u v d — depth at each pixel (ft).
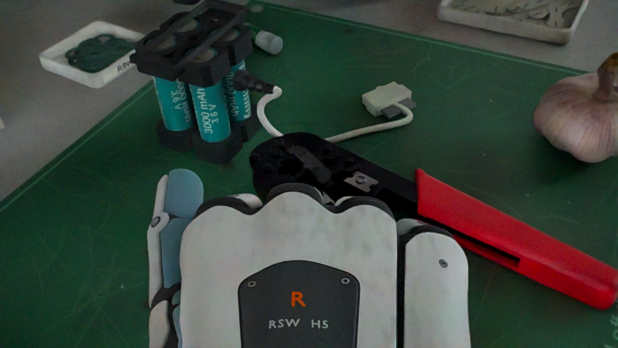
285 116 1.337
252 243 0.550
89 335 0.960
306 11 1.668
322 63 1.480
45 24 1.706
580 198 1.117
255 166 1.132
